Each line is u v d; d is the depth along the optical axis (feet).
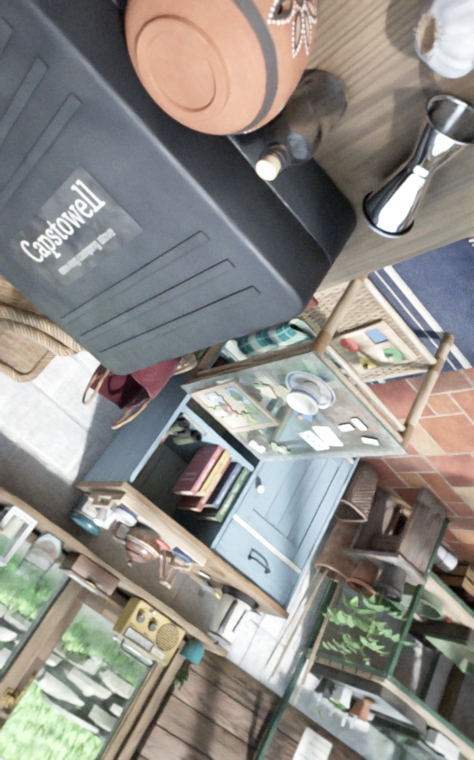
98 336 2.340
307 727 9.389
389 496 9.716
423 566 8.687
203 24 1.112
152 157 1.444
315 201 1.677
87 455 8.007
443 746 8.695
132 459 7.156
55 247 1.979
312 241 1.648
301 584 9.737
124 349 2.304
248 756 8.730
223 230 1.520
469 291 5.704
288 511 8.081
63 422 7.886
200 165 1.465
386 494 9.691
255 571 7.615
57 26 1.300
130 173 1.526
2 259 2.234
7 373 7.338
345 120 1.575
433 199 1.628
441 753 8.739
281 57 1.160
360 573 8.841
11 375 7.344
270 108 1.248
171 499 8.575
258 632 9.137
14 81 1.474
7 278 2.337
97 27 1.355
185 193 1.484
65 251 1.968
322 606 9.919
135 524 7.626
